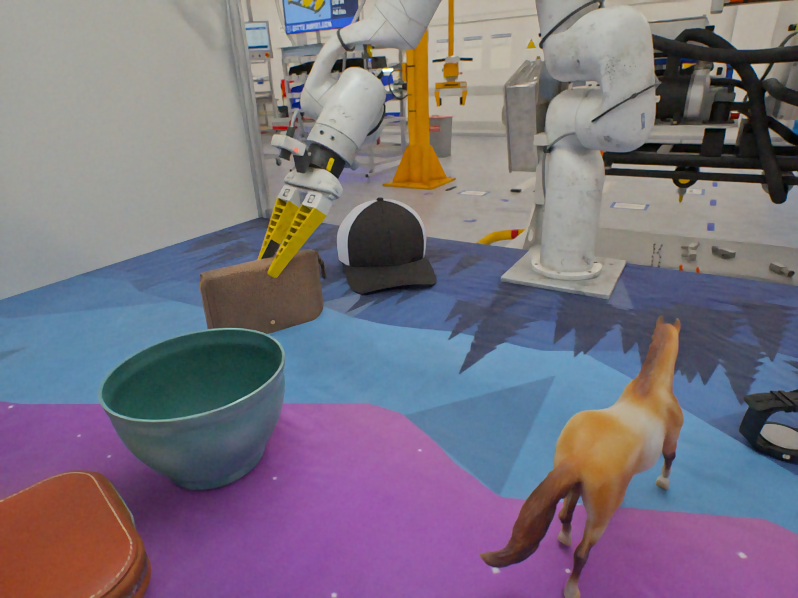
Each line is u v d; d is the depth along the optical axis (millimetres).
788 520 400
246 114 1299
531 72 2367
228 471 442
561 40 709
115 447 516
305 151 693
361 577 369
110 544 362
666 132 8542
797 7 7129
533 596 350
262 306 720
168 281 964
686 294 812
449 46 5196
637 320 734
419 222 955
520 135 2430
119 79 1019
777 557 370
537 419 531
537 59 2418
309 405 570
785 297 786
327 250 1106
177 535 410
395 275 884
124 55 1019
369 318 776
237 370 536
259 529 413
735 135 7696
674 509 415
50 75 913
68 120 952
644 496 429
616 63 660
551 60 740
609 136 719
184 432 389
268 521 420
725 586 351
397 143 8370
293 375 631
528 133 2403
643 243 2581
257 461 479
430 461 478
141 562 356
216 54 1203
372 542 397
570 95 779
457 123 10447
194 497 448
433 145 7635
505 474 459
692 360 626
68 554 355
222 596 359
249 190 1368
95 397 603
